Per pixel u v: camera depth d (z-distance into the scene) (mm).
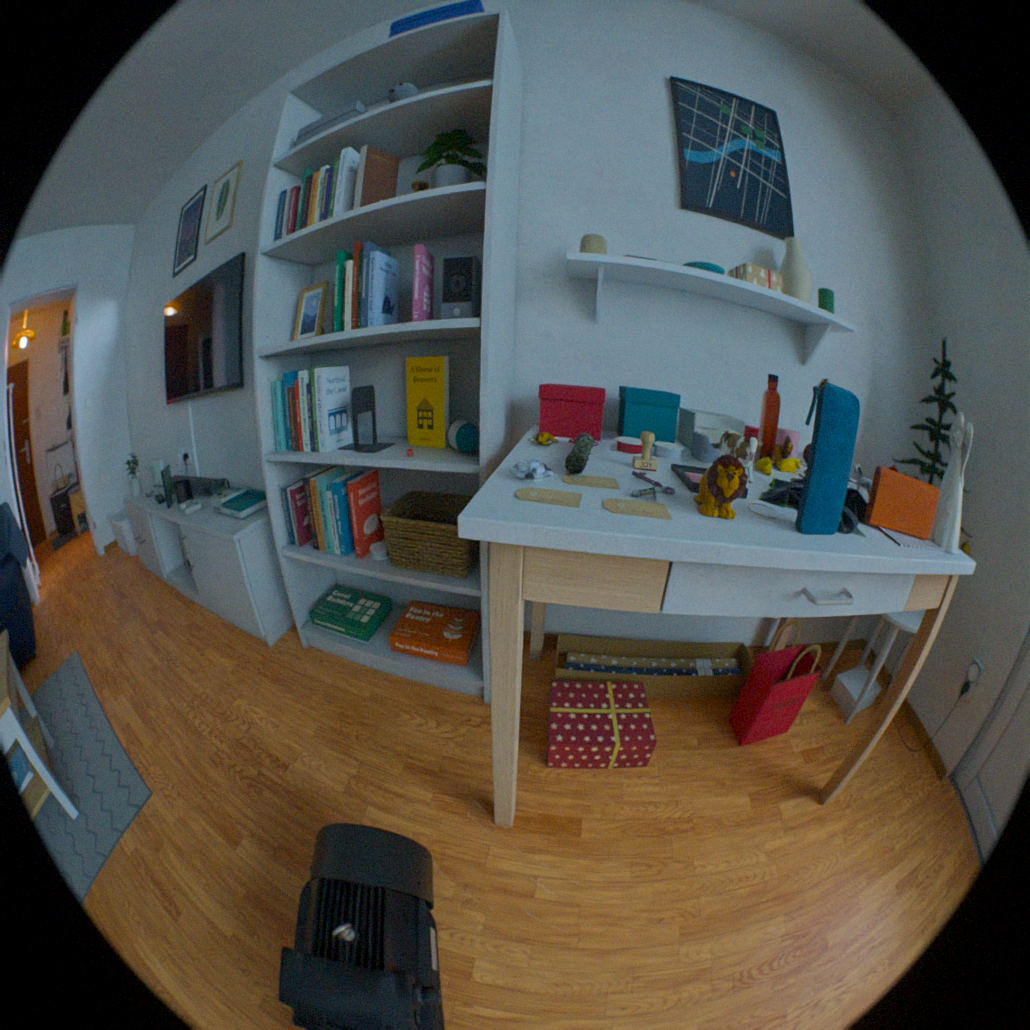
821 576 374
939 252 372
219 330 1082
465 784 781
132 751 453
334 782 712
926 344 619
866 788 499
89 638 684
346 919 280
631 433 843
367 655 1082
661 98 639
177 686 782
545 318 964
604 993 288
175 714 680
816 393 324
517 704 531
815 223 659
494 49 550
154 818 335
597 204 824
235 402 1247
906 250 523
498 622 473
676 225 799
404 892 358
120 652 752
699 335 894
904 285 587
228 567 1002
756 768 737
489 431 799
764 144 599
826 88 361
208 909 233
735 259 791
